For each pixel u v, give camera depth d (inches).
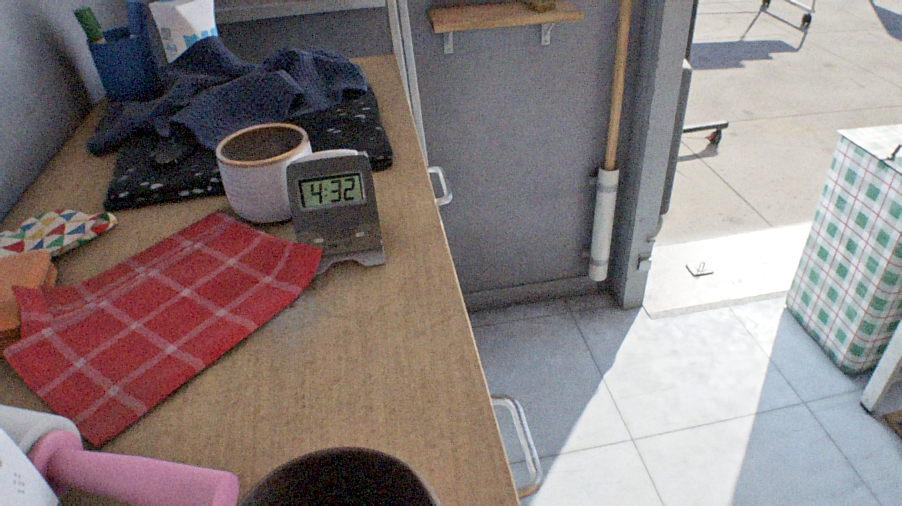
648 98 53.38
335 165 18.20
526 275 66.64
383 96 30.84
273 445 13.68
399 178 23.71
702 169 92.64
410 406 14.51
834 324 58.23
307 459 10.16
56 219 22.07
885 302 51.77
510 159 57.85
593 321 65.96
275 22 46.69
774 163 93.62
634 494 48.81
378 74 33.59
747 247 75.61
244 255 19.50
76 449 12.61
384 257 19.06
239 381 15.32
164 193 22.77
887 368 50.83
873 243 51.63
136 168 23.90
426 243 20.04
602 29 51.96
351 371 15.51
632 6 51.22
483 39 50.62
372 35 48.73
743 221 80.59
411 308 17.43
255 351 16.20
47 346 16.07
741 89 119.22
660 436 53.36
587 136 57.92
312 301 17.83
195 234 20.83
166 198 22.68
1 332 15.85
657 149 55.84
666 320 65.61
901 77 124.31
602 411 55.96
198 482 11.27
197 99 25.88
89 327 16.85
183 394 15.00
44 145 26.59
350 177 18.56
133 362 15.68
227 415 14.42
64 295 17.86
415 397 14.74
